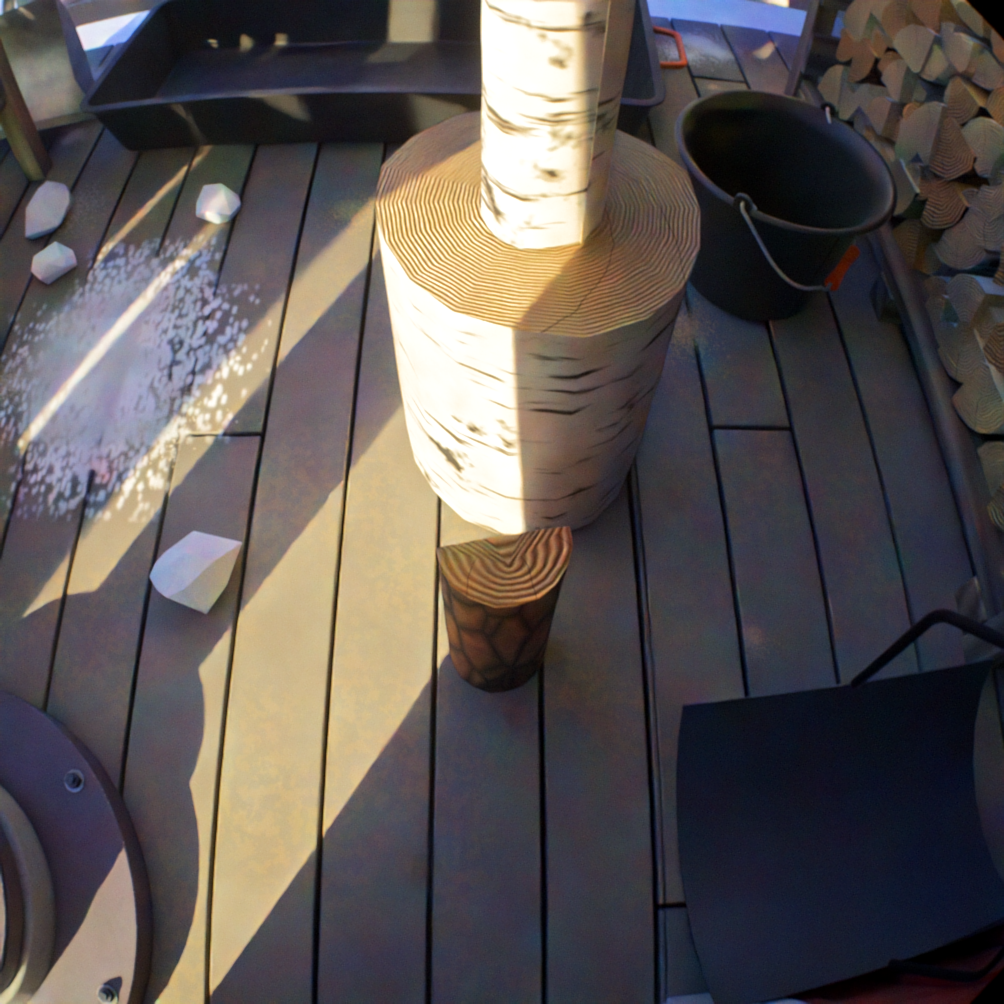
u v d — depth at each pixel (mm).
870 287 1143
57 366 1076
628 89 1298
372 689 861
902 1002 520
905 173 1021
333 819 794
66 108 1352
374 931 739
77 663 869
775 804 762
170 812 792
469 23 1393
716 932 689
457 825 792
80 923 686
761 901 710
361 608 905
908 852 727
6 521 959
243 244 1180
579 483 837
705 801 761
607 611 902
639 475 984
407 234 660
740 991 615
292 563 931
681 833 754
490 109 544
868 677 705
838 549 935
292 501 969
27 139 1200
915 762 767
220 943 727
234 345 1085
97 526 954
